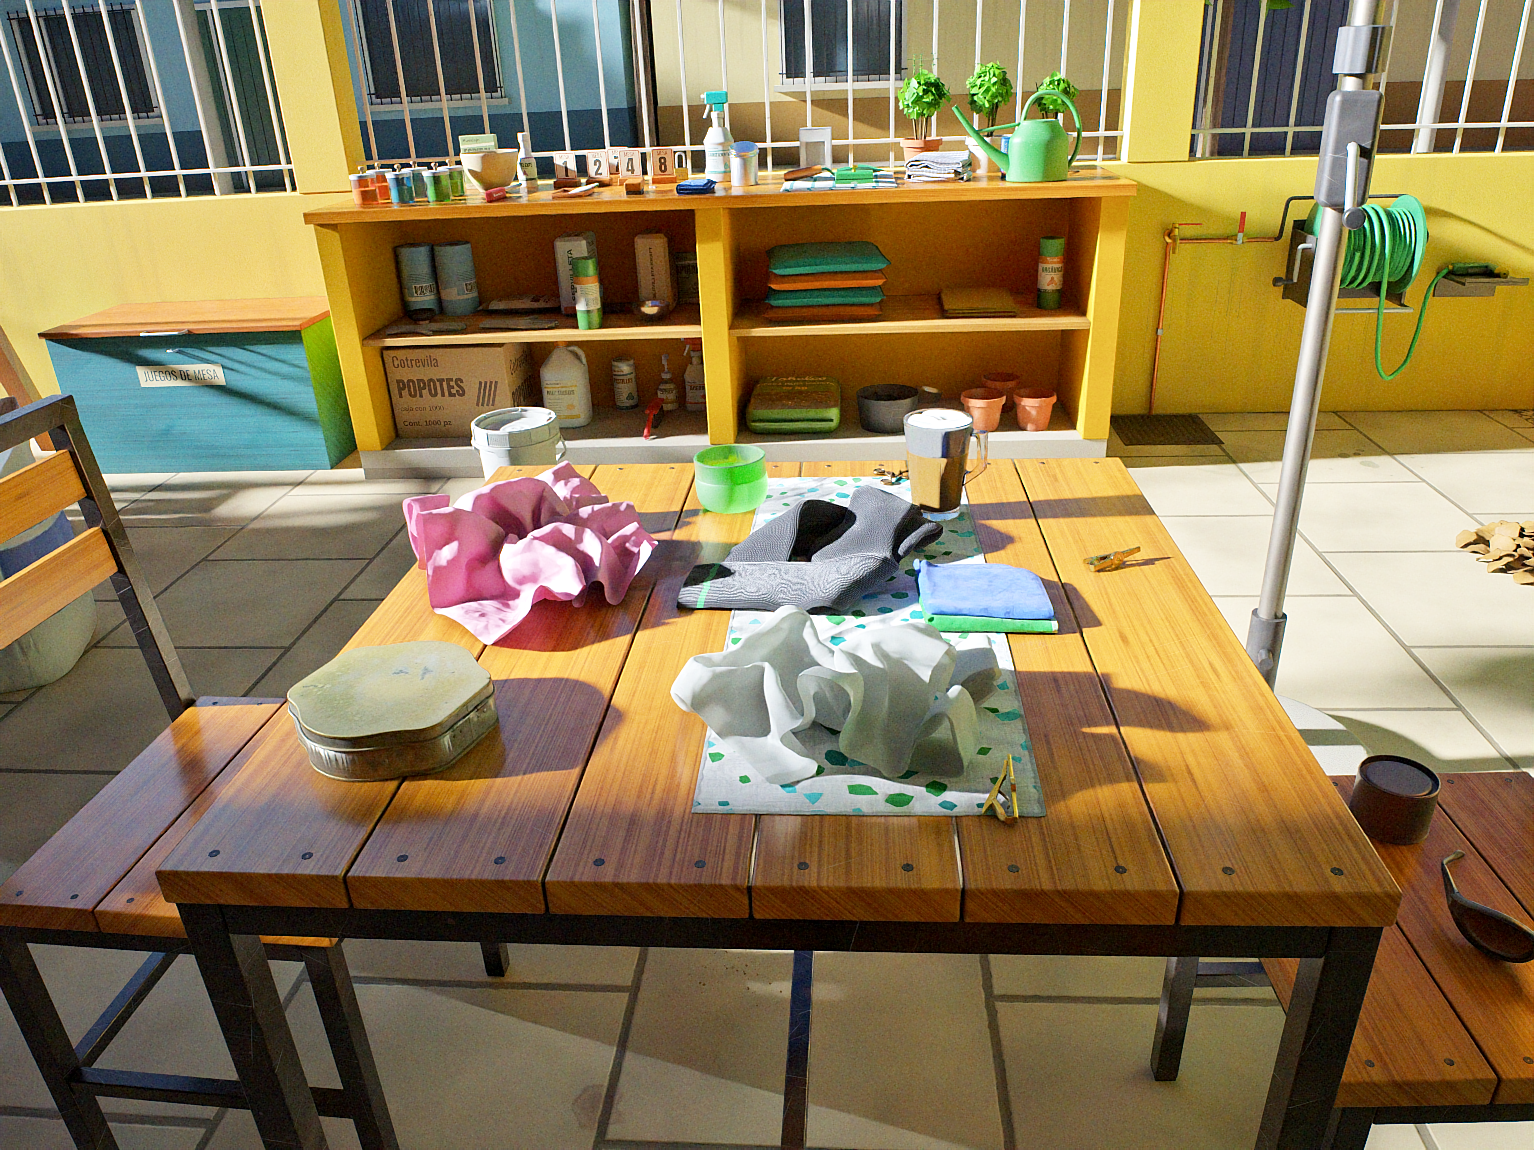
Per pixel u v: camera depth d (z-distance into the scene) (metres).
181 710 1.439
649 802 0.770
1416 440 3.522
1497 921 0.935
